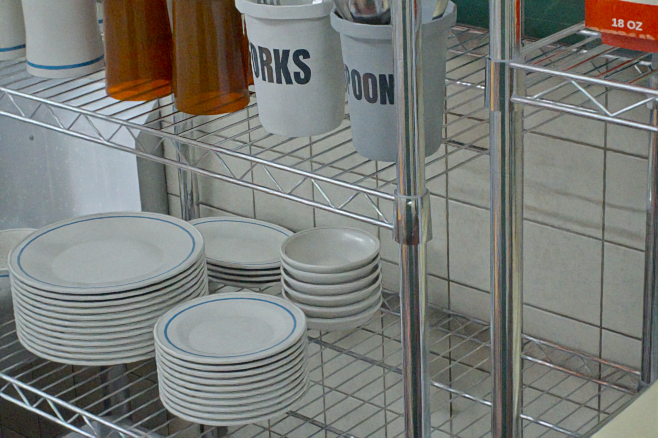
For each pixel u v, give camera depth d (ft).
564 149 5.833
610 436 4.360
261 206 7.022
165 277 5.941
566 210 5.918
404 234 4.423
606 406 6.096
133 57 5.219
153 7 5.193
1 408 9.019
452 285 6.421
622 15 3.895
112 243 6.367
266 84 4.823
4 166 7.922
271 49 4.753
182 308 5.843
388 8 4.433
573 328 6.079
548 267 6.062
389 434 6.954
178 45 5.077
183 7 5.014
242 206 7.106
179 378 5.888
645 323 5.695
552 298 6.099
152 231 6.396
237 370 5.501
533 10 5.723
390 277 6.638
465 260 6.330
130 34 5.194
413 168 4.358
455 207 6.274
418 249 4.454
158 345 5.623
